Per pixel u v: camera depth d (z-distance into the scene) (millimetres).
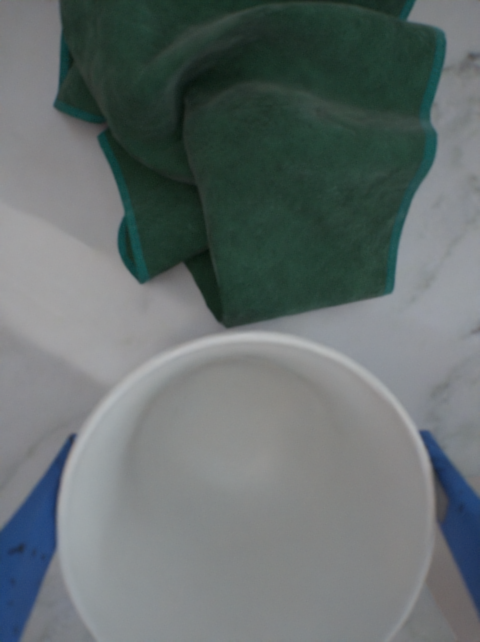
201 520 183
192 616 140
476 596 102
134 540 148
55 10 200
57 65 201
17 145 201
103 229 205
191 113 177
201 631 136
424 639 222
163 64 161
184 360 124
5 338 204
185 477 193
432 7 209
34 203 203
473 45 211
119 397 117
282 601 147
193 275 205
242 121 168
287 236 186
